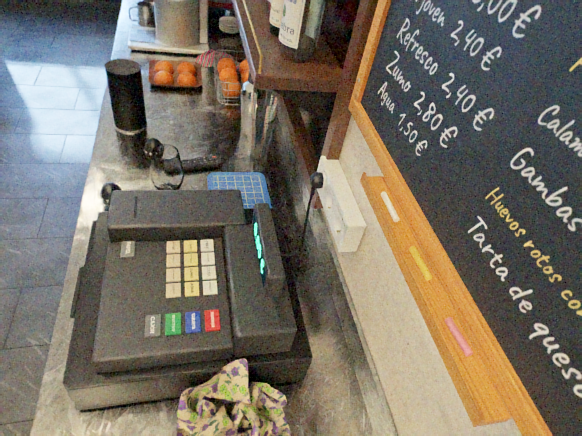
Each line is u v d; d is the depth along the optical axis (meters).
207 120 1.485
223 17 2.035
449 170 0.560
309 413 0.827
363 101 0.820
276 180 1.313
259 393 0.794
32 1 4.035
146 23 1.919
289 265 0.947
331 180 0.935
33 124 2.759
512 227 0.456
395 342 0.753
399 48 0.680
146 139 1.354
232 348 0.744
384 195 0.670
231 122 1.501
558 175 0.400
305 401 0.842
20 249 2.072
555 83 0.400
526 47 0.433
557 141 0.400
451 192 0.558
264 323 0.741
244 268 0.819
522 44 0.437
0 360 1.694
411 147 0.652
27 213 2.236
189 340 0.734
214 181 1.260
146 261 0.837
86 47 3.588
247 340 0.733
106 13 4.122
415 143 0.640
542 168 0.417
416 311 0.681
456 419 0.589
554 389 0.412
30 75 3.153
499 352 0.474
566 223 0.393
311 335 0.948
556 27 0.399
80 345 0.745
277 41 0.979
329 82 0.889
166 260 0.846
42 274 1.994
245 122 1.422
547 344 0.418
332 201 0.920
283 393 0.846
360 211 0.886
